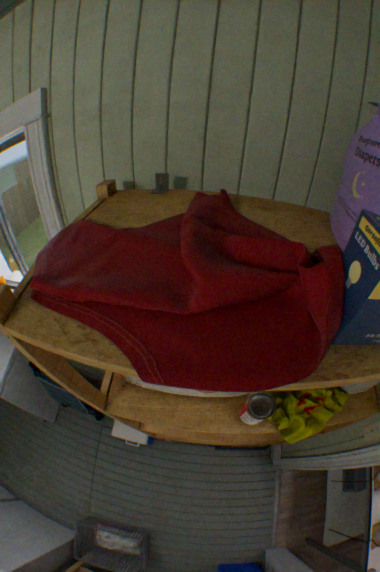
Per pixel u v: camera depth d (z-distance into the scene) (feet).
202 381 0.509
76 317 0.607
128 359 0.541
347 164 0.947
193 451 4.424
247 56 0.765
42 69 0.584
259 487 3.613
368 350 0.597
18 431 3.355
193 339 0.602
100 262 0.785
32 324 0.557
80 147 1.277
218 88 0.991
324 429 2.388
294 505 3.032
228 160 1.419
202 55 0.777
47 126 1.047
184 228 0.886
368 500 1.489
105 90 0.931
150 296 0.647
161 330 0.613
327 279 0.602
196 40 0.672
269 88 0.949
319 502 2.957
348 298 0.553
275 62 0.772
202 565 1.563
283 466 3.519
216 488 3.607
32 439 3.393
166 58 0.786
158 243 0.855
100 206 1.219
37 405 3.497
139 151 1.370
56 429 3.981
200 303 0.635
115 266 0.773
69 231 0.976
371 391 1.652
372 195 0.728
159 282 0.719
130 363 0.533
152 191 1.401
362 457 1.513
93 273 0.733
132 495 3.122
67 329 0.575
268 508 3.059
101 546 1.509
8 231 2.171
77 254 0.815
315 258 0.812
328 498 2.628
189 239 0.806
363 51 0.476
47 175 1.358
